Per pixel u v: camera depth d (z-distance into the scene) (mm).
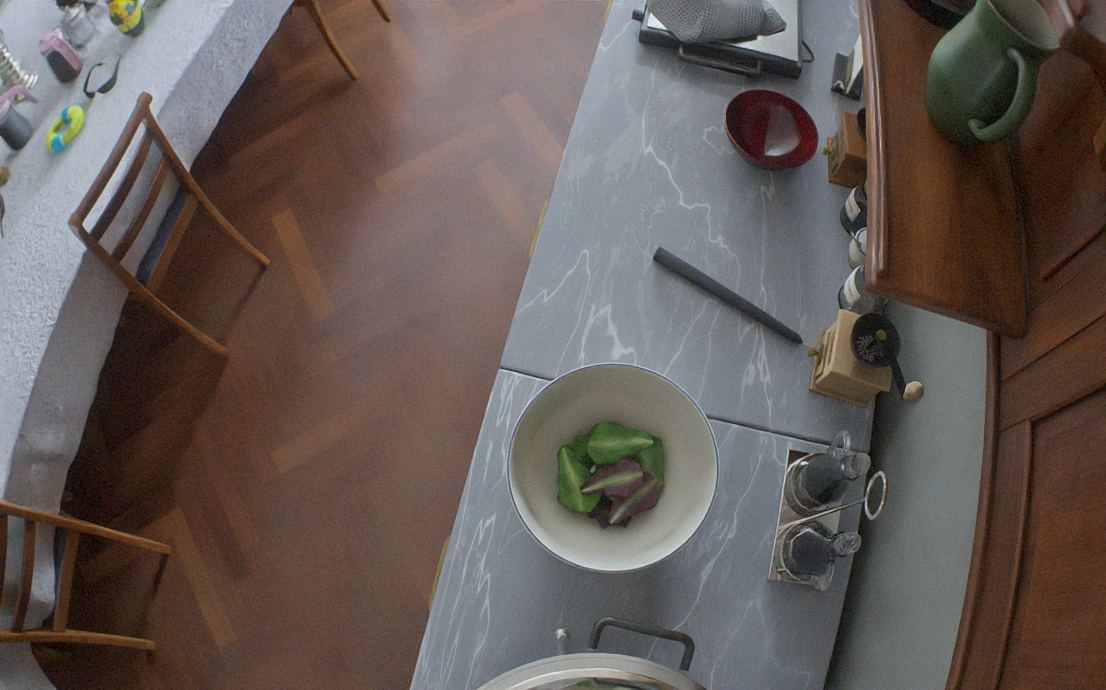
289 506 1788
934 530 678
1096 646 315
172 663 1601
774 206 1021
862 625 790
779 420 904
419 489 1811
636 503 825
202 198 1688
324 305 2000
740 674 785
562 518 832
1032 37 492
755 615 812
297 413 1883
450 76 2310
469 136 2210
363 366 1932
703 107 1089
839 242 1000
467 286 2018
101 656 1585
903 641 659
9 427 1100
